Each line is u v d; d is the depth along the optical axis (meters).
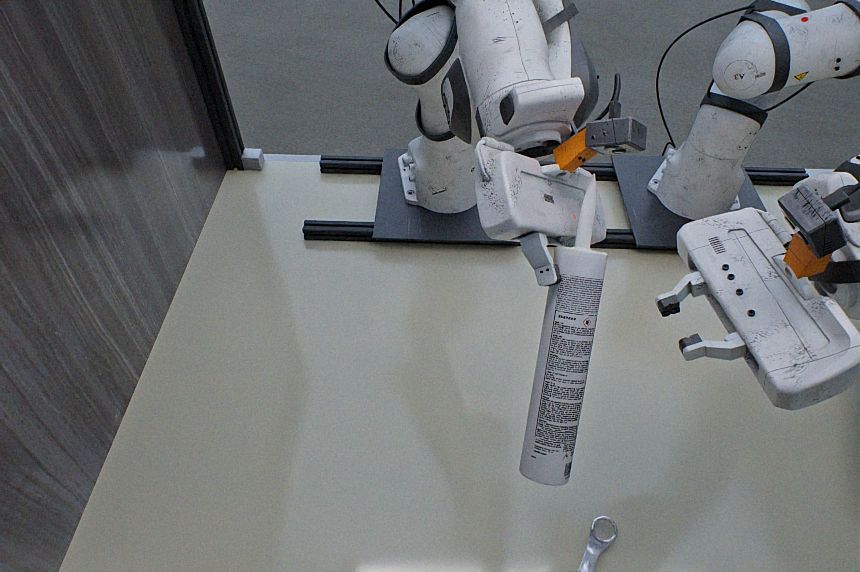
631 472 0.851
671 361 0.981
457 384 0.946
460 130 0.658
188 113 1.098
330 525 0.796
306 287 1.079
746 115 1.003
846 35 0.834
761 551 0.781
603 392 0.940
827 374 0.436
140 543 0.777
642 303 1.064
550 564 0.766
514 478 0.843
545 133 0.547
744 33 0.884
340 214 1.213
